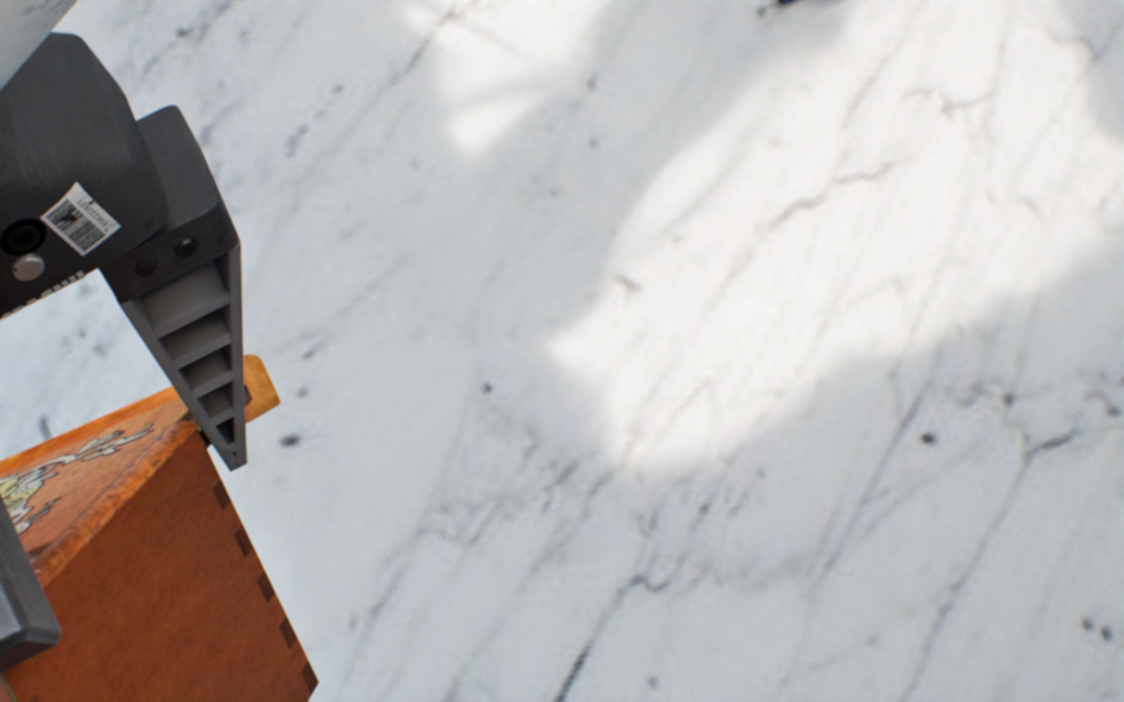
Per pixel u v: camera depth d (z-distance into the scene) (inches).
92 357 31.69
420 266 31.64
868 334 31.48
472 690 31.41
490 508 31.50
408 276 31.64
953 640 31.31
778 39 31.66
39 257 16.23
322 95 31.76
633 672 31.38
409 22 31.77
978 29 31.61
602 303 31.57
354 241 31.67
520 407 31.54
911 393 31.44
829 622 31.35
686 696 31.35
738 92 31.64
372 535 31.52
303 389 31.61
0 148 15.79
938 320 31.47
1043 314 31.44
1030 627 31.29
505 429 31.54
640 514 31.46
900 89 31.60
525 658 31.42
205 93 31.79
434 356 31.59
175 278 18.06
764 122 31.62
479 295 31.61
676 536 31.44
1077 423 31.38
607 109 31.67
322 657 31.47
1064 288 31.45
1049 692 31.25
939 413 31.42
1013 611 31.30
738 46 31.67
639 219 31.60
